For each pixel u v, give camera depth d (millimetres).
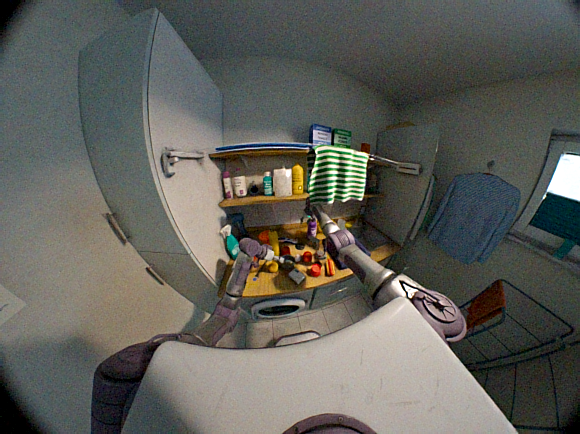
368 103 686
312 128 600
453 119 314
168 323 204
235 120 556
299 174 713
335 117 706
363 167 425
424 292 85
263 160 734
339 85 580
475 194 269
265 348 51
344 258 299
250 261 360
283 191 687
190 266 306
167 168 189
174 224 236
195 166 348
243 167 714
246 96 498
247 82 449
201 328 110
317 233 964
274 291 453
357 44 248
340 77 545
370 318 65
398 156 681
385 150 797
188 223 306
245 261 341
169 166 210
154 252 231
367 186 1073
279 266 613
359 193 475
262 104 555
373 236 995
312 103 625
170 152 190
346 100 651
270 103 565
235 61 341
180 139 235
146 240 202
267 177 666
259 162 732
